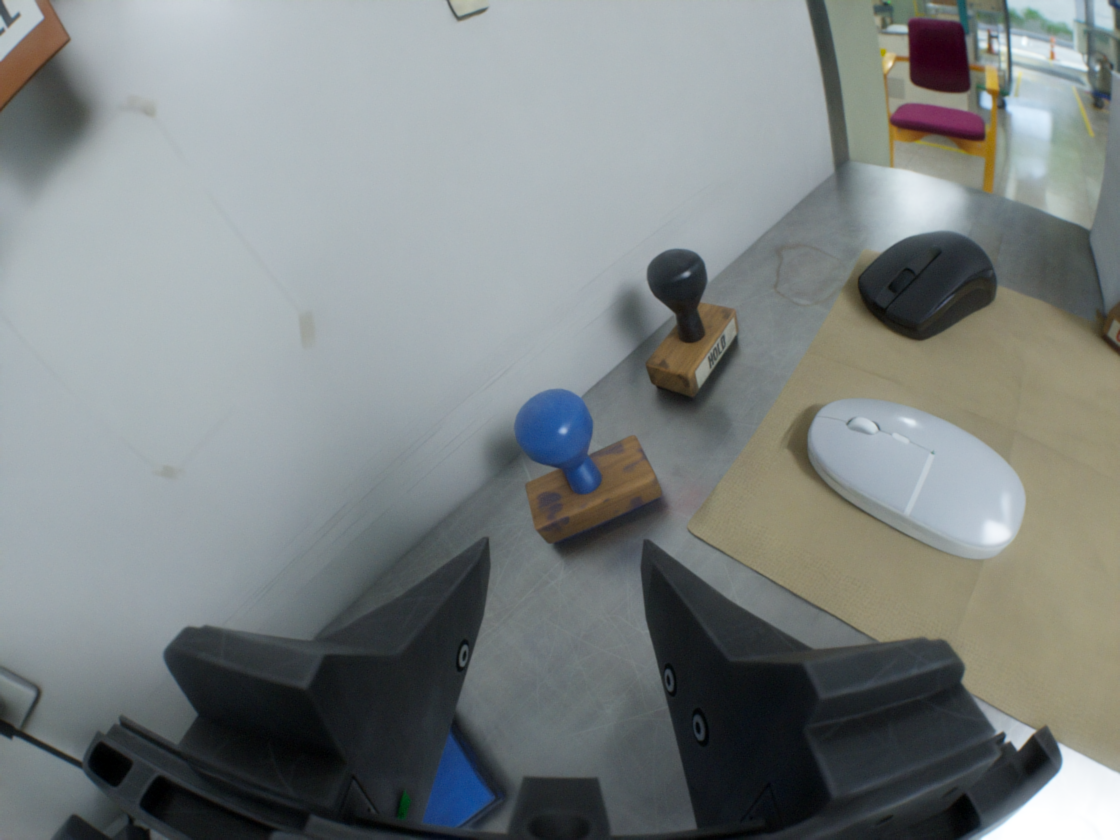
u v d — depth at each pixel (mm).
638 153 234
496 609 212
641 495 207
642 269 277
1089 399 127
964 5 1100
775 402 222
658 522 209
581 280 254
